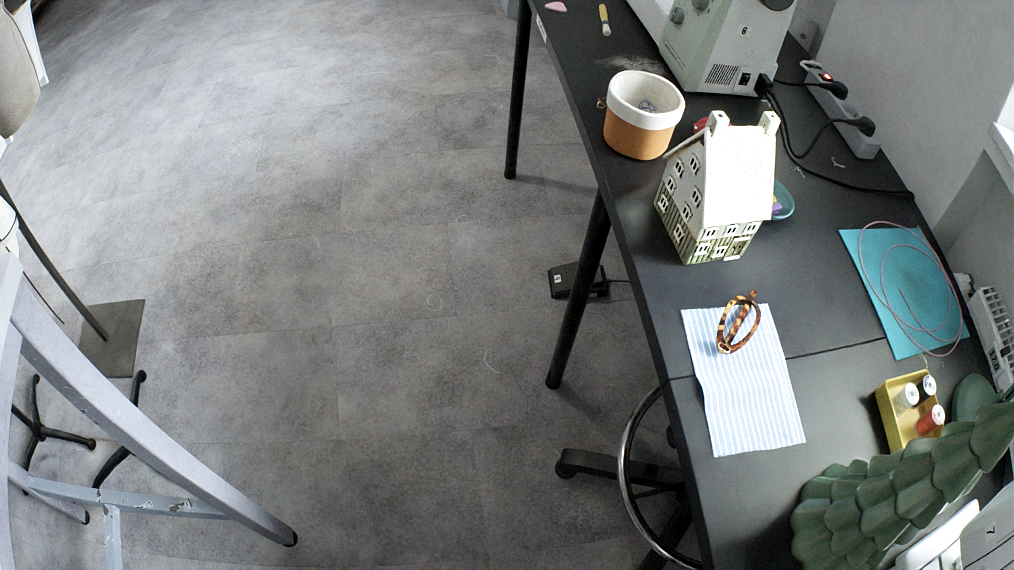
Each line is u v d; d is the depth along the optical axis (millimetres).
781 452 524
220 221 1590
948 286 668
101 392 451
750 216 589
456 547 1137
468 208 1659
